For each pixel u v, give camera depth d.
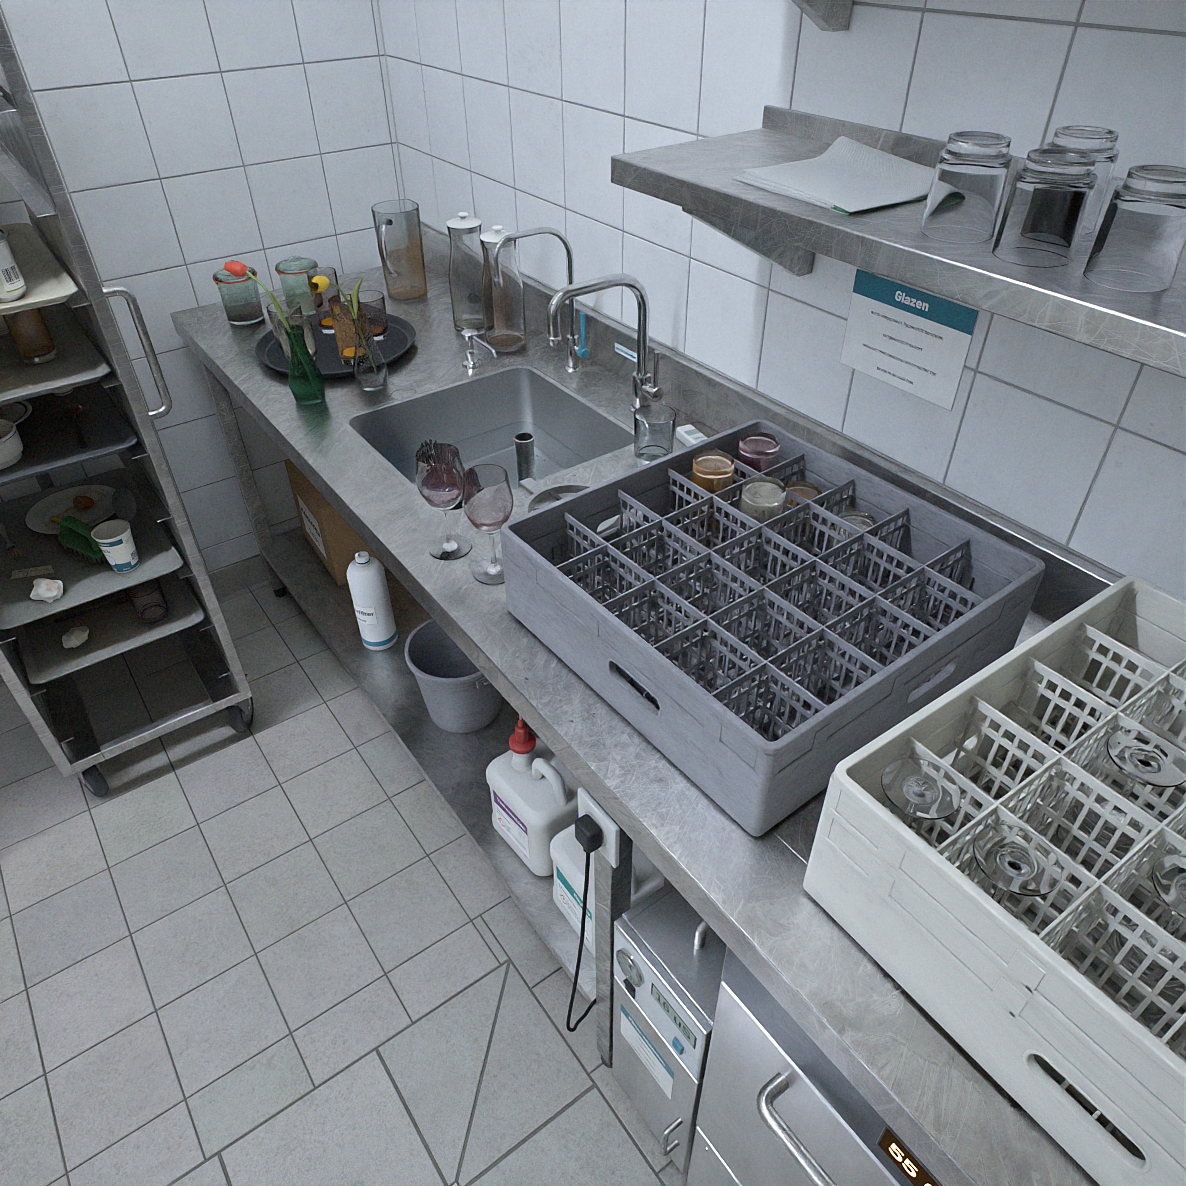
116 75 1.895
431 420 1.826
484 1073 1.610
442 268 2.328
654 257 1.645
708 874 0.907
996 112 1.038
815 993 0.808
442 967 1.766
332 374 1.828
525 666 1.154
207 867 1.954
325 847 1.992
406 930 1.830
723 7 1.301
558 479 1.520
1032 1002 0.668
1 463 1.640
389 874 1.935
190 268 2.178
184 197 2.091
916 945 0.764
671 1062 1.266
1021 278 0.797
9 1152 1.513
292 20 2.035
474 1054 1.636
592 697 1.108
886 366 1.304
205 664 2.208
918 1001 0.793
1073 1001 0.632
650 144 1.538
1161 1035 0.762
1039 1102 0.705
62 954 1.796
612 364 1.849
